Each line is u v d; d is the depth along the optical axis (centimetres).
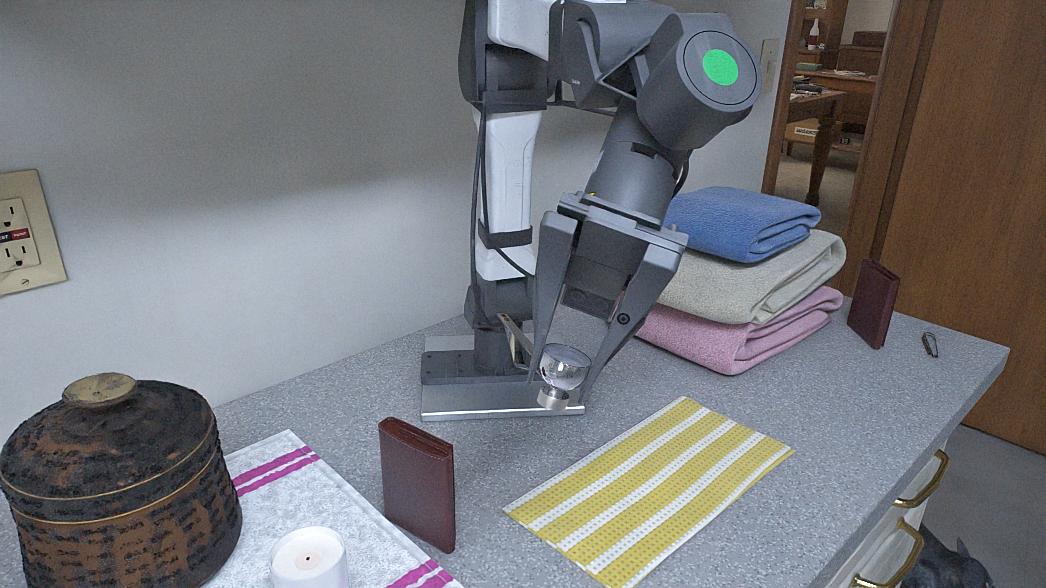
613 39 47.1
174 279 77.6
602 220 40.8
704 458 76.3
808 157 607.5
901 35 225.3
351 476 72.9
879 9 663.0
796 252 99.5
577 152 118.0
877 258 250.3
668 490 71.4
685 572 61.9
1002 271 219.4
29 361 70.1
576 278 48.8
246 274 83.4
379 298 98.3
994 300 223.3
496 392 86.0
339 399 86.0
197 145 74.9
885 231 245.7
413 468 61.3
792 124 575.8
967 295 228.6
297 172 83.8
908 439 80.6
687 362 95.9
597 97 48.9
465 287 109.4
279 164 82.0
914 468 78.4
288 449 76.1
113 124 68.8
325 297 92.1
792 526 67.4
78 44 64.8
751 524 67.6
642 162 45.0
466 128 99.7
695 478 73.2
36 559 53.4
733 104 40.0
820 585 64.1
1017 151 207.9
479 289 82.4
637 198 44.1
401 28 87.6
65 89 65.2
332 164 86.8
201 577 57.6
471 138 101.0
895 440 80.4
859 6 674.8
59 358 71.9
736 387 90.3
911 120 230.0
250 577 60.0
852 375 93.6
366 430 80.3
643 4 49.8
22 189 64.8
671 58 40.3
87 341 73.3
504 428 81.1
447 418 82.1
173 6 69.2
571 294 53.5
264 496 69.3
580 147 118.1
